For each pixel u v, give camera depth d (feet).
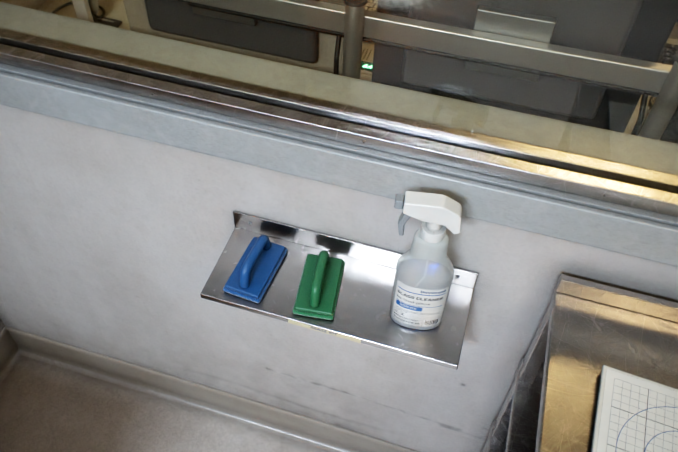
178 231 4.091
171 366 5.552
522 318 3.692
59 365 6.122
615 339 3.128
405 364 4.415
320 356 4.681
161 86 3.309
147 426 5.769
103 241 4.439
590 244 3.085
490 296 3.638
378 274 3.666
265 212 3.699
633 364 3.047
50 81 3.444
